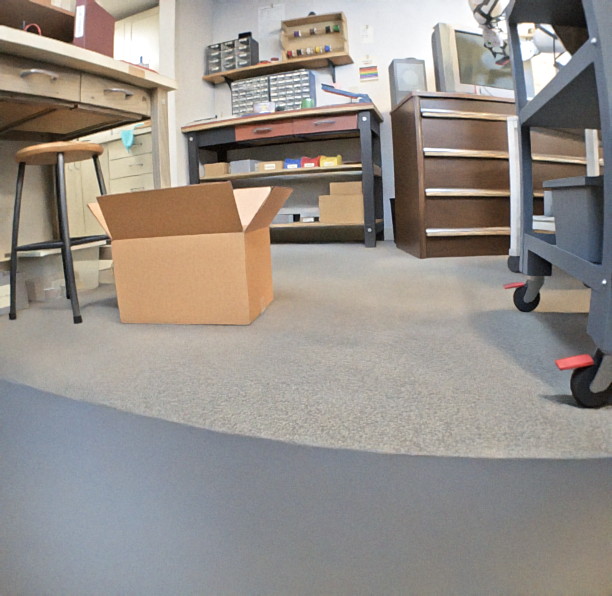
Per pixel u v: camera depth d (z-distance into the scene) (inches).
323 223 100.68
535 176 73.30
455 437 18.61
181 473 3.07
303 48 108.47
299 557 2.19
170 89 56.94
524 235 37.30
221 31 115.02
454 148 72.37
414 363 28.22
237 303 39.28
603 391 18.55
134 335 37.47
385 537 2.30
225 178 113.00
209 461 3.25
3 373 27.69
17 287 49.09
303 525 2.48
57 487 2.75
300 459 3.26
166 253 39.39
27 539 2.12
